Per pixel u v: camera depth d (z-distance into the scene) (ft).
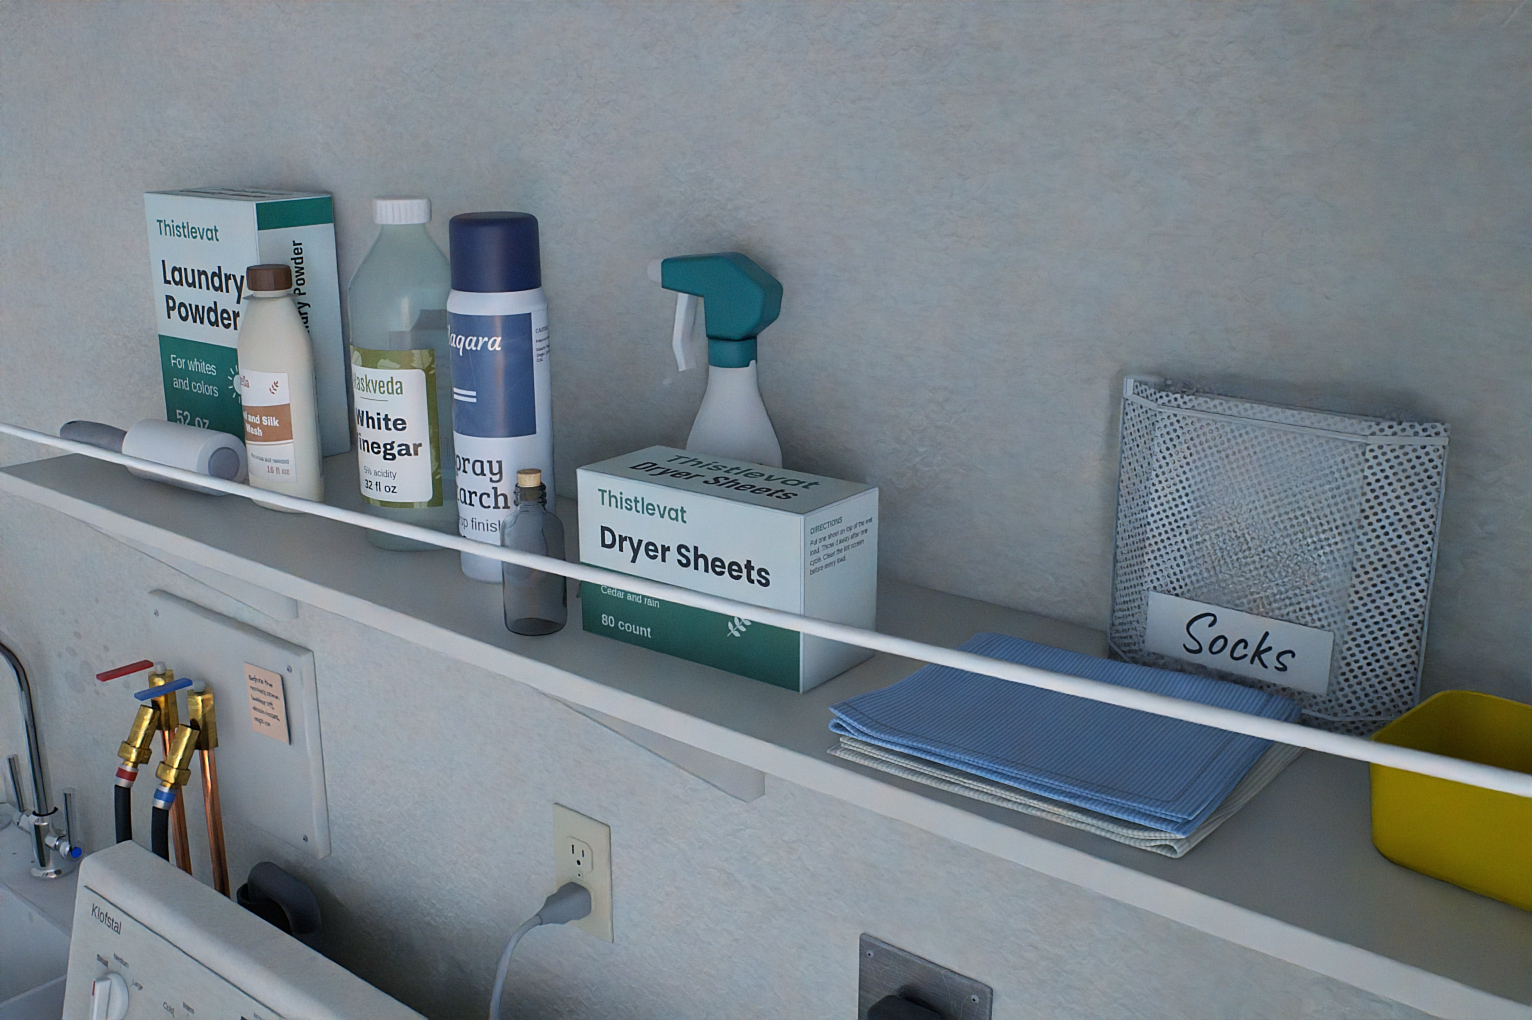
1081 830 2.415
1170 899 2.262
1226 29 2.818
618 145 3.854
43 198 5.823
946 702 2.747
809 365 3.613
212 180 5.055
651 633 3.132
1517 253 2.582
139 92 5.230
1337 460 2.640
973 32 3.152
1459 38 2.568
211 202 4.454
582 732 4.433
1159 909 2.278
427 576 3.602
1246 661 2.807
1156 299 3.021
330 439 4.670
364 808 5.271
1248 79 2.812
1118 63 2.966
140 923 4.857
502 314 3.370
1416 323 2.713
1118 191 3.023
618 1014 4.608
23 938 6.359
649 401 3.975
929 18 3.211
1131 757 2.529
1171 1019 3.353
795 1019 4.118
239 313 4.487
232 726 5.619
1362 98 2.690
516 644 3.185
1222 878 2.271
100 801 6.634
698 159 3.697
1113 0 2.945
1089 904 3.428
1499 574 2.713
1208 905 2.223
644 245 3.870
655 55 3.714
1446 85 2.597
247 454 4.148
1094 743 2.581
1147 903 2.289
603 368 4.059
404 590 3.508
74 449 1.627
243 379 4.065
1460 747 2.481
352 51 4.448
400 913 5.268
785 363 3.659
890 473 3.529
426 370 3.646
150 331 5.516
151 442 4.296
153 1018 4.789
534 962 4.826
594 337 4.055
